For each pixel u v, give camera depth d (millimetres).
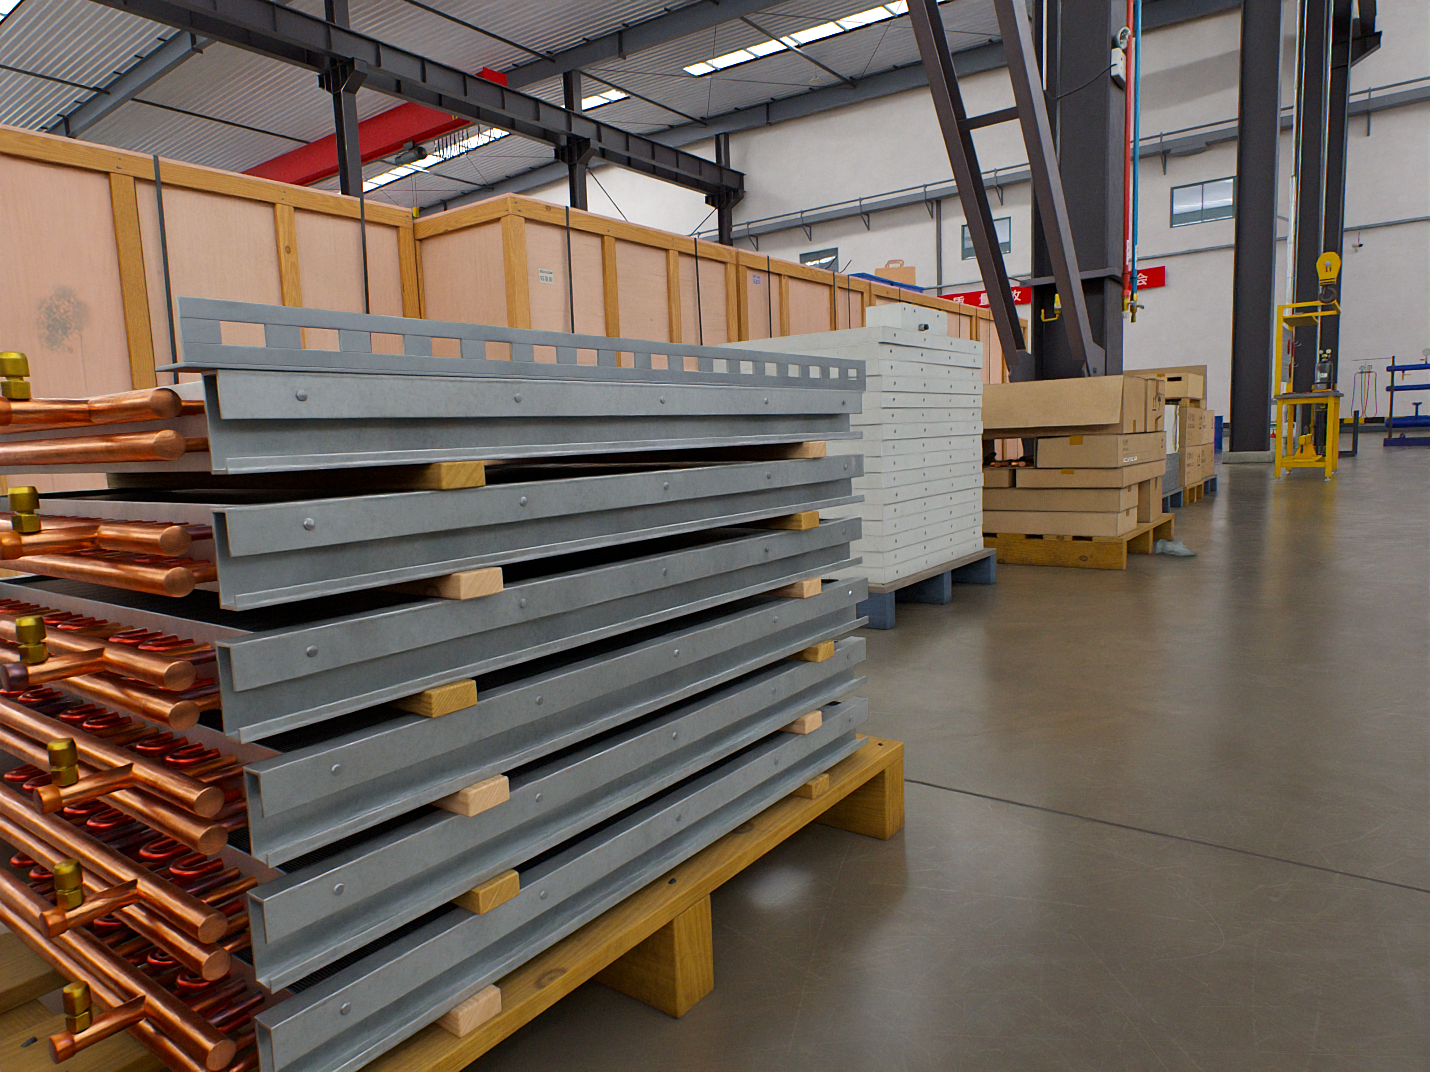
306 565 602
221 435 558
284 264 3047
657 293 3780
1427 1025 844
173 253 2793
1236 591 2934
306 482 761
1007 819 1310
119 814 769
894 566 2658
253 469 556
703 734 935
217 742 657
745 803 1030
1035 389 3548
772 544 1028
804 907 1090
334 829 604
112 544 583
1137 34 4586
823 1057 829
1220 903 1065
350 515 605
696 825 958
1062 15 4673
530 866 791
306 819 608
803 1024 876
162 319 2774
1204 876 1128
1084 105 4657
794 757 1077
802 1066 818
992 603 2893
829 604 1132
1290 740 1584
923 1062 818
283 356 566
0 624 728
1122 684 1955
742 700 990
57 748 583
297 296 3087
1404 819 1265
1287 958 954
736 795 982
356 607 695
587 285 3452
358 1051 640
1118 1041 836
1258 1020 858
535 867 776
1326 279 4987
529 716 739
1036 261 4764
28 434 816
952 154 3825
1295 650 2180
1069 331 4207
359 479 716
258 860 577
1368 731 1615
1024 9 3408
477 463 681
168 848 685
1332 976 921
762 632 1012
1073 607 2782
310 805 610
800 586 1073
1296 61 15982
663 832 884
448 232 3354
